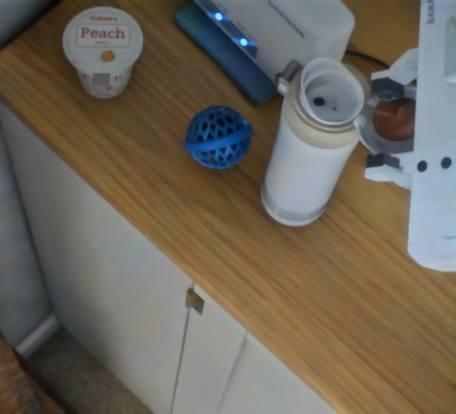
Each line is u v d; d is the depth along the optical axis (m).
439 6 0.674
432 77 0.666
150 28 0.975
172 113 0.945
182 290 1.013
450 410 0.865
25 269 1.521
